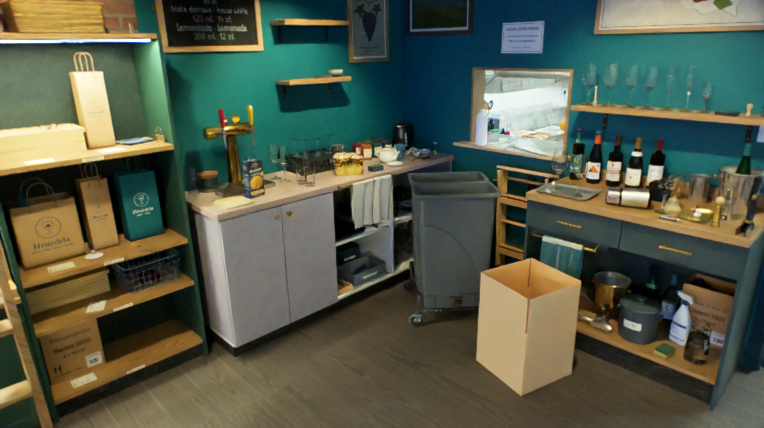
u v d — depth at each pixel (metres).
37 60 2.370
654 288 2.914
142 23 2.661
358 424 2.405
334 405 2.534
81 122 2.468
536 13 3.161
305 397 2.595
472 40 3.537
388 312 3.403
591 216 2.662
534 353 2.530
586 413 2.451
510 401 2.542
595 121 3.056
